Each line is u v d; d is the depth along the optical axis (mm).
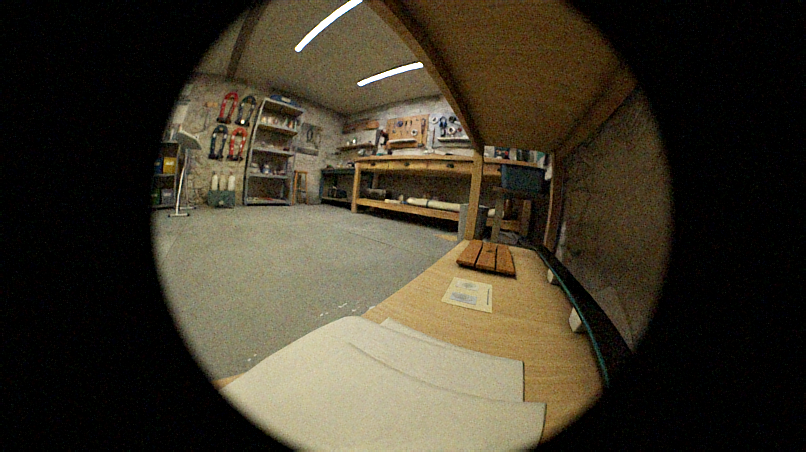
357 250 1081
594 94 214
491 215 1816
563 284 319
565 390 74
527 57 239
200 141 1015
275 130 2211
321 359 153
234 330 207
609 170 287
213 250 496
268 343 241
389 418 88
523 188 1084
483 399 110
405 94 2742
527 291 400
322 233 1330
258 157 2177
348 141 3704
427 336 244
